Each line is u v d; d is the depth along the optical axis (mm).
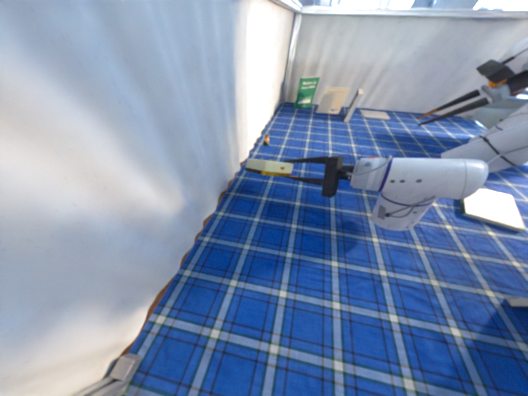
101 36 159
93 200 191
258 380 295
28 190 136
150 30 194
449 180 313
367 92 1249
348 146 892
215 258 447
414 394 287
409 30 954
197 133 354
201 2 268
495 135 357
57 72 136
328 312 368
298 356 317
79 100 154
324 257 456
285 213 561
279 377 298
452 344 335
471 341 339
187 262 438
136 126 212
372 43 1029
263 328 346
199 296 384
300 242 486
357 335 341
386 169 358
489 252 477
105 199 204
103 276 230
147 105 227
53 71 134
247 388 288
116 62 177
